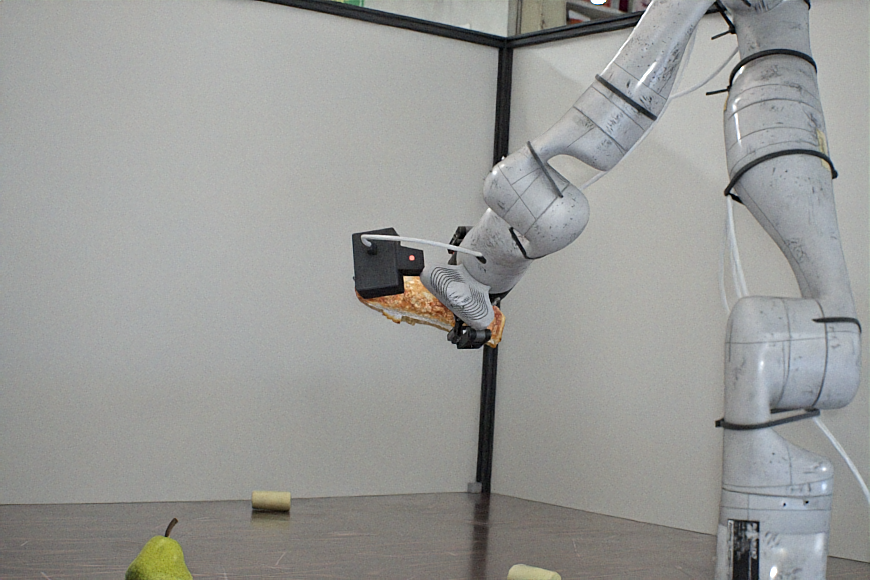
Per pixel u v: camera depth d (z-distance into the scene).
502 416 2.456
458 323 1.557
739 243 2.043
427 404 2.405
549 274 2.379
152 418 2.080
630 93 1.273
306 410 2.252
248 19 2.176
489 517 2.144
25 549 1.590
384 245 1.441
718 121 2.089
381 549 1.788
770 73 1.183
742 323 1.066
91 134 2.012
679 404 2.120
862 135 1.870
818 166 1.136
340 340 2.292
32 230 1.956
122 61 2.041
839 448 1.105
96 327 2.022
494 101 2.491
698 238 2.110
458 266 1.446
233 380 2.168
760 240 2.010
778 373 1.048
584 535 1.998
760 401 1.044
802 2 1.269
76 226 2.000
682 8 1.254
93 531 1.765
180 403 2.110
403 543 1.847
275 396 2.216
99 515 1.906
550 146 1.288
